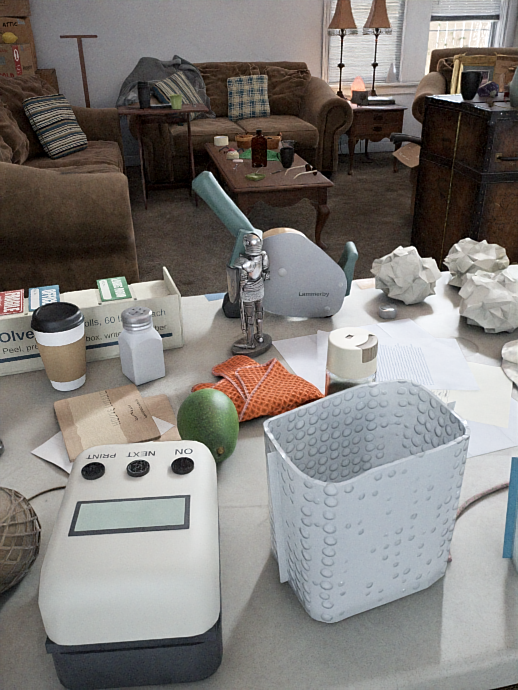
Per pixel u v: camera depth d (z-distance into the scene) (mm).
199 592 417
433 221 2874
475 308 943
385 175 5134
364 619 506
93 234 2466
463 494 636
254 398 751
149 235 3792
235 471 672
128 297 934
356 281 1146
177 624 424
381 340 935
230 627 501
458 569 550
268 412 746
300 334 959
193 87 4852
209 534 449
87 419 748
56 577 411
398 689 462
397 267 1028
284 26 5333
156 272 3238
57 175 2426
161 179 4677
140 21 5084
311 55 5487
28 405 792
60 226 2410
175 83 4727
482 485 648
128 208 2448
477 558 561
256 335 925
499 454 693
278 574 548
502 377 837
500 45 5793
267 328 979
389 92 5769
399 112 4992
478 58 5114
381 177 5075
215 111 5050
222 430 652
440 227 2832
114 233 2484
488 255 1067
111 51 5138
